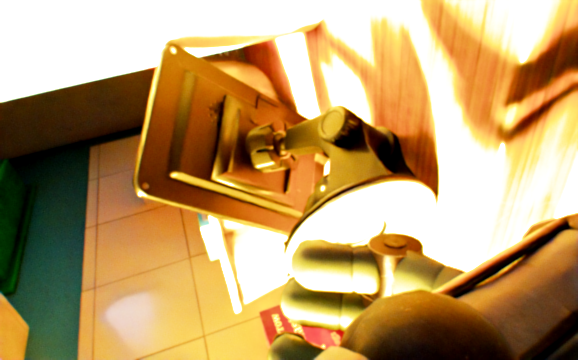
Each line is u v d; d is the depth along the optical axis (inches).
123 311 25.82
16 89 8.99
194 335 24.07
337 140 7.09
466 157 6.21
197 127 8.86
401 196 6.81
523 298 2.24
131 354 23.61
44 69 8.58
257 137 9.30
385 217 7.13
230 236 13.66
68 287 28.26
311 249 4.67
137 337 24.37
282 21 9.59
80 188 36.32
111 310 25.97
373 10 7.66
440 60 6.17
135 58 9.21
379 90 8.28
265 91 14.60
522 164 5.72
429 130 6.96
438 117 6.61
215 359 22.85
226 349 23.22
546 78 4.97
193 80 8.99
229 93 9.59
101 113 39.69
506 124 5.29
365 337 2.01
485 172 5.89
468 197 6.44
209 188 9.04
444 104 6.37
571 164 6.06
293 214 10.67
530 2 4.44
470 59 5.55
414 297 2.12
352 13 8.51
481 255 6.72
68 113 38.79
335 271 4.54
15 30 7.63
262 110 10.11
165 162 8.48
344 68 9.67
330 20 9.70
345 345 2.10
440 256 7.79
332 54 10.14
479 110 5.66
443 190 7.06
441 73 6.23
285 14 9.37
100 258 29.33
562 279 2.35
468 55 5.57
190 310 25.35
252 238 13.90
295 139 8.94
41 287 28.50
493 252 6.74
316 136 8.53
